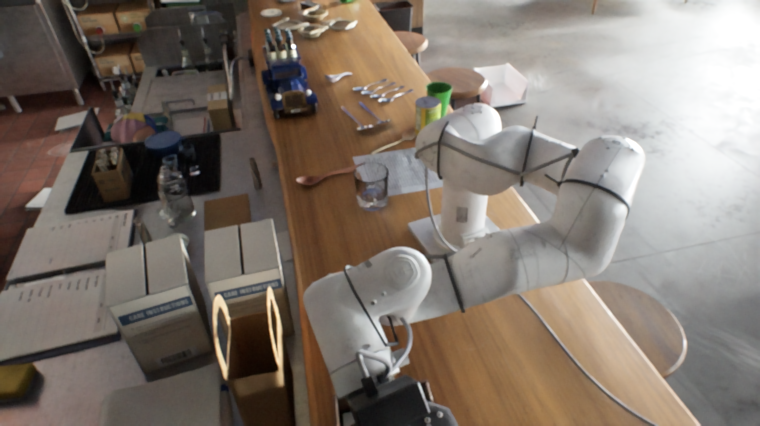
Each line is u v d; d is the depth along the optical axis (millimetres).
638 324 1333
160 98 2434
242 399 863
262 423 923
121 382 1057
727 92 4074
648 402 824
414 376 869
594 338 925
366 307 565
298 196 1288
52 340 1133
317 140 1508
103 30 4070
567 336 929
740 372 2078
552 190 826
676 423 796
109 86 4420
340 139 1510
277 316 925
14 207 3065
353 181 1336
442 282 688
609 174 629
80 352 1119
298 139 1515
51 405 1020
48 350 1119
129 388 1025
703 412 1945
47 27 3722
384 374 522
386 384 504
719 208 2916
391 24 4848
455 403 829
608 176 625
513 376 866
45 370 1085
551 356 896
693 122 3707
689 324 2272
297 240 1154
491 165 803
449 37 5216
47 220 1490
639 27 5308
